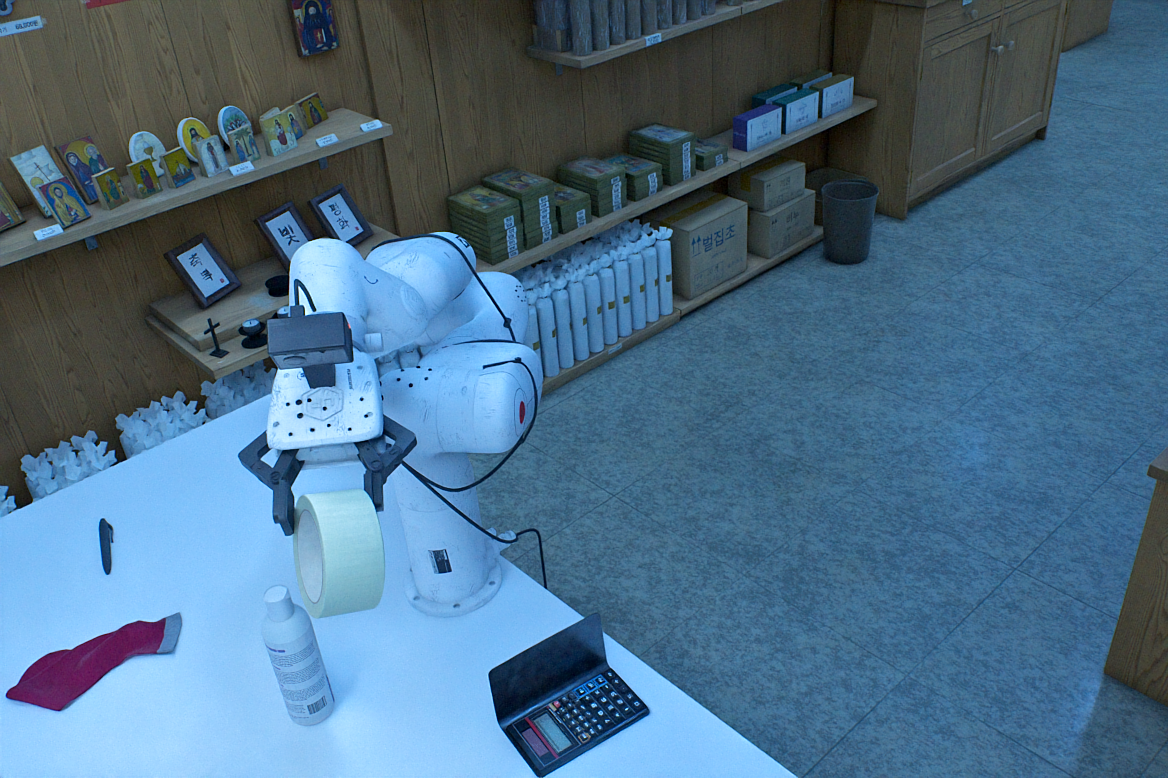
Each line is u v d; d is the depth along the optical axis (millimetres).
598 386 3293
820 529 2658
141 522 1503
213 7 2444
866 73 3990
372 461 933
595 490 2857
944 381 3175
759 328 3520
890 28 3837
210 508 1518
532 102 3162
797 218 3884
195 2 2413
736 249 3696
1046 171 4441
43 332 2448
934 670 2254
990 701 2175
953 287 3658
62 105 2301
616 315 3383
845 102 3905
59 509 1543
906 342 3377
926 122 4008
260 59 2565
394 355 2827
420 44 2829
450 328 1444
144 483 1582
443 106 2951
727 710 2205
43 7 2207
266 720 1184
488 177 3111
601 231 3215
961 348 3323
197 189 2336
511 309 1426
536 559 2642
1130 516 2614
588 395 3254
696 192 3752
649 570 2578
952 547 2568
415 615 1306
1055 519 2625
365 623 1300
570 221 3164
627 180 3312
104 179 2248
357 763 1126
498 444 1162
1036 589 2430
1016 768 2038
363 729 1163
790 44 3889
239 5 2483
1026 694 2183
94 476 1607
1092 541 2549
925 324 3463
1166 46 5745
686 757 1101
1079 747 2067
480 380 1162
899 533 2624
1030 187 4316
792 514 2714
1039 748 2072
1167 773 2005
